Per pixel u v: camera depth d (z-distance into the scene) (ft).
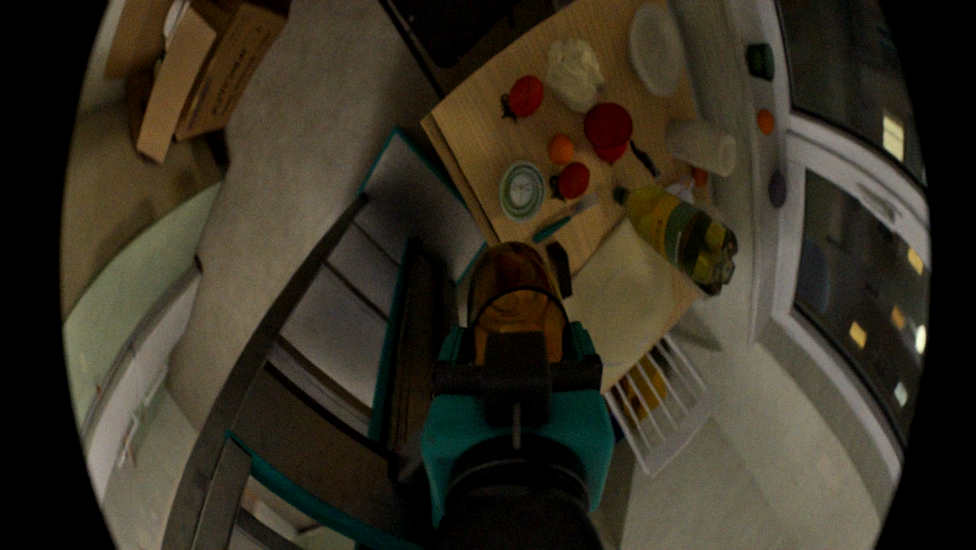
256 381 0.822
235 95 2.639
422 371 2.214
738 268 2.404
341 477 0.916
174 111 1.255
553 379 0.480
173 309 2.447
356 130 3.543
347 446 1.042
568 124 1.731
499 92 1.592
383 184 3.451
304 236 3.848
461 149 1.668
